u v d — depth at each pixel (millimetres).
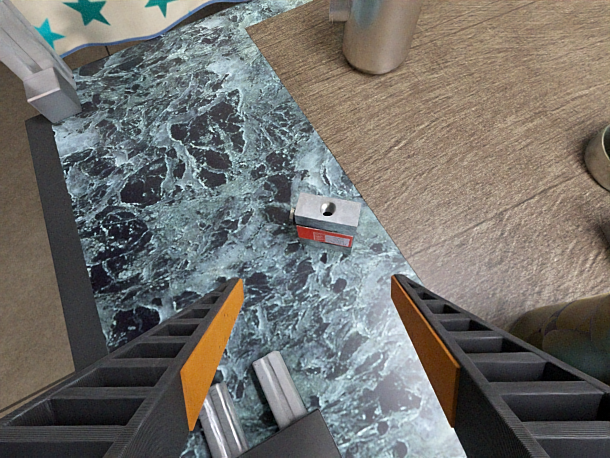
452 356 82
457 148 319
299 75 372
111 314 275
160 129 353
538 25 382
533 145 316
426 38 384
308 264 282
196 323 102
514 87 346
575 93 338
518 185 299
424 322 100
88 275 293
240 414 239
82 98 380
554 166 305
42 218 1335
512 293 261
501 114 333
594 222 281
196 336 94
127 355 88
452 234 284
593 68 350
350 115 344
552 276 264
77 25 391
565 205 289
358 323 260
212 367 100
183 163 333
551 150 312
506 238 280
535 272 266
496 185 301
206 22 422
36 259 1262
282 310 267
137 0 375
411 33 327
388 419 232
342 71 371
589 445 56
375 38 319
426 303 111
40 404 68
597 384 68
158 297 278
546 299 257
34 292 1208
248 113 355
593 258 268
